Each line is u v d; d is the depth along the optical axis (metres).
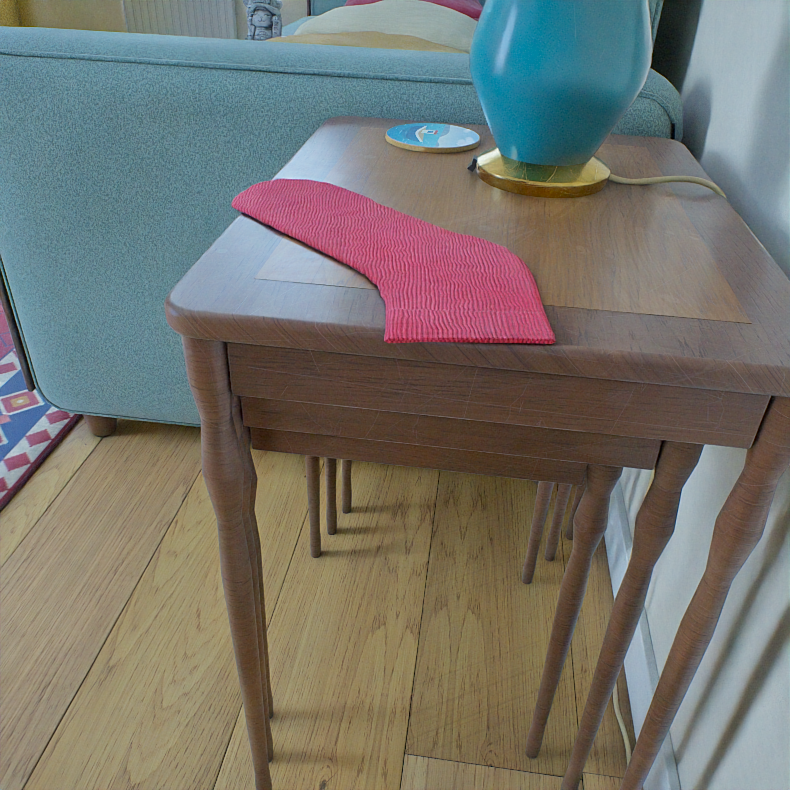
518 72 0.521
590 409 0.410
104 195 0.912
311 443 0.573
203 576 0.970
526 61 0.515
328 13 1.659
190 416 1.097
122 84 0.835
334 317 0.394
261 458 1.182
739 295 0.437
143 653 0.867
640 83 0.541
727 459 0.645
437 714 0.815
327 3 2.521
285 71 0.816
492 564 1.007
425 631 0.909
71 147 0.880
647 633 0.822
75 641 0.877
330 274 0.439
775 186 0.602
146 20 3.023
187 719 0.799
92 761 0.756
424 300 0.408
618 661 0.594
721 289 0.442
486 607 0.944
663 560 0.802
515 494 1.132
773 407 0.393
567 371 0.381
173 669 0.851
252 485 0.607
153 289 0.977
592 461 0.488
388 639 0.897
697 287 0.444
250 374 0.427
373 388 0.421
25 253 0.973
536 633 0.913
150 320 1.001
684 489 0.755
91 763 0.754
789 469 0.525
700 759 0.637
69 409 1.140
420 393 0.419
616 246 0.495
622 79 0.522
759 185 0.636
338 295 0.416
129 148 0.874
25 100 0.855
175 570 0.977
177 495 1.100
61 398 1.110
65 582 0.952
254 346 0.415
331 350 0.394
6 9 2.021
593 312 0.410
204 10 2.973
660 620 0.791
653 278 0.452
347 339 0.387
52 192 0.917
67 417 1.242
